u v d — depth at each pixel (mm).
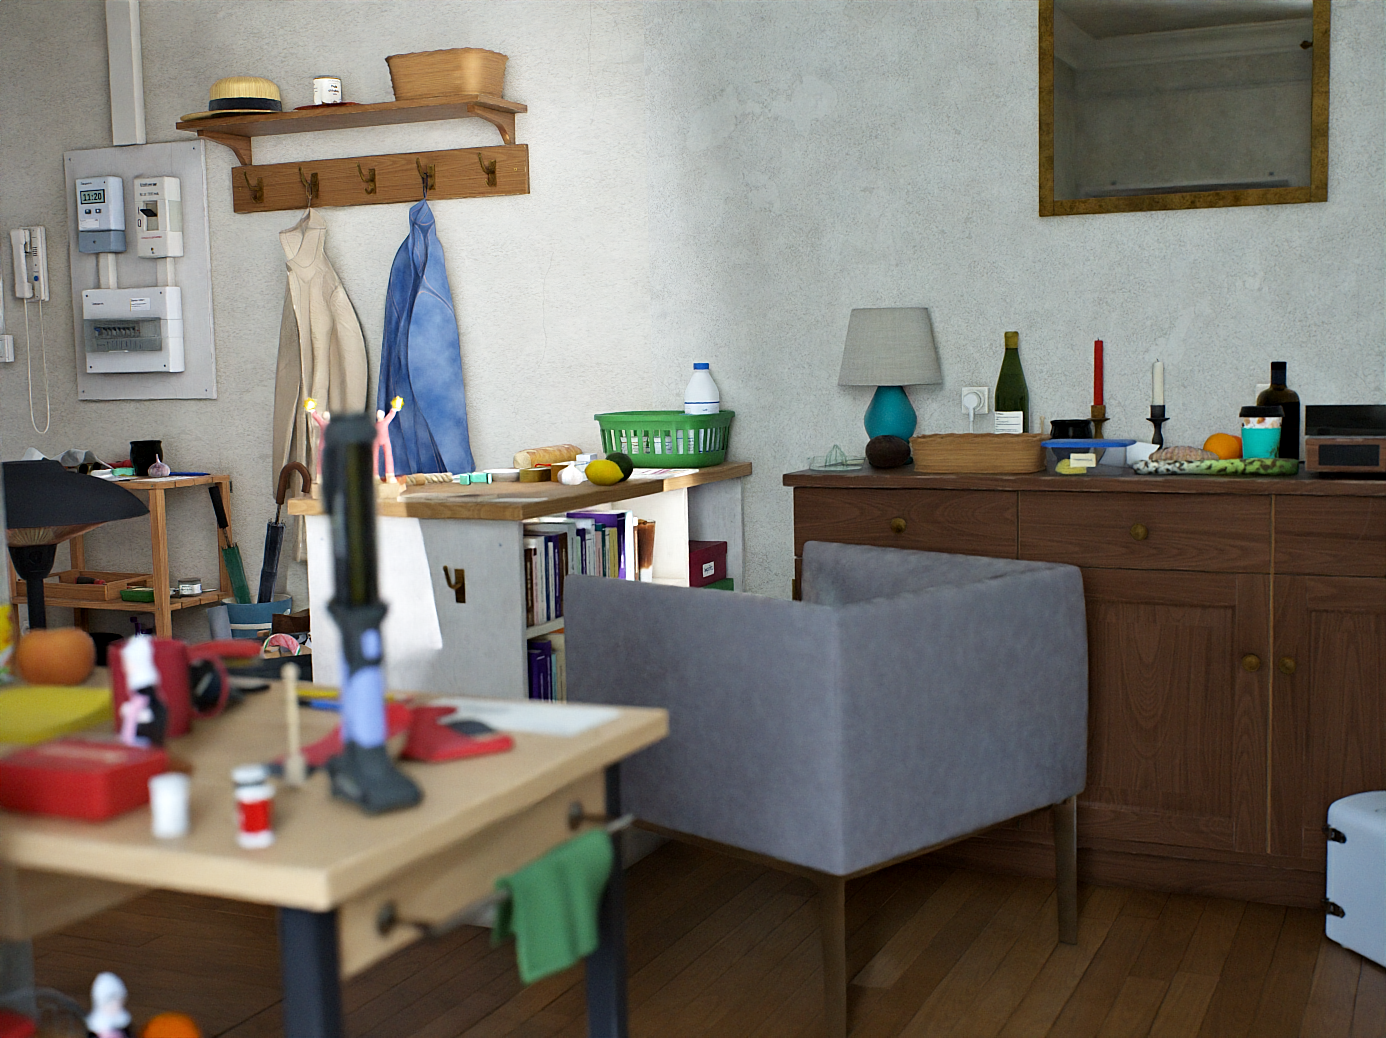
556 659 3403
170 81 4855
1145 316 3791
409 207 4564
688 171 4216
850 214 4053
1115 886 3518
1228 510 3309
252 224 4786
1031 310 3896
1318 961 3074
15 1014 1429
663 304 4281
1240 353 3715
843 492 3636
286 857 1350
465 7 4431
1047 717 3034
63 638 2031
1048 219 3859
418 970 3127
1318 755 3291
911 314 3787
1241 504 3297
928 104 3947
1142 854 3488
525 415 4480
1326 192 3593
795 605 2715
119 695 1765
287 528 4843
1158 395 3702
